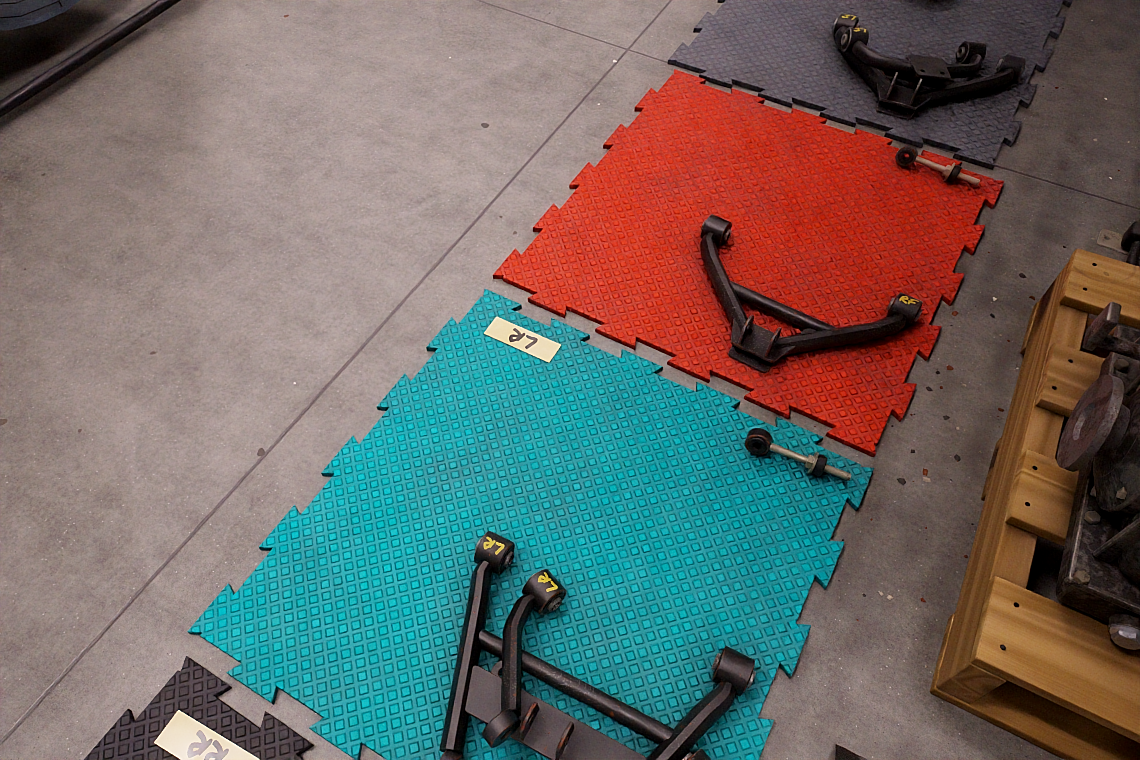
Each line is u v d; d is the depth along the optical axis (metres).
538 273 1.250
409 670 0.912
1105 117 1.455
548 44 1.606
